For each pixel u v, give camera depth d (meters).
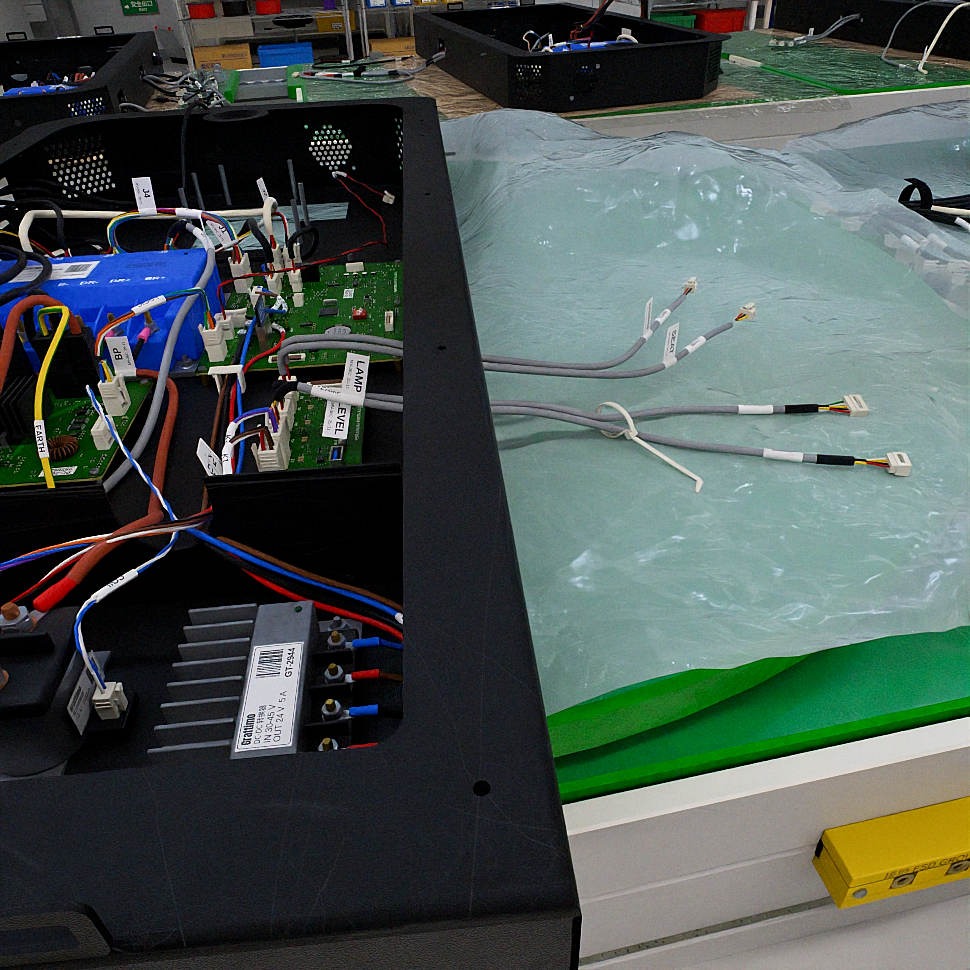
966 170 1.079
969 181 1.042
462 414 0.330
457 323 0.405
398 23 8.534
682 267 0.720
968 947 0.433
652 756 0.356
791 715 0.371
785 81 1.680
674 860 0.367
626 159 0.814
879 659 0.396
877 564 0.392
